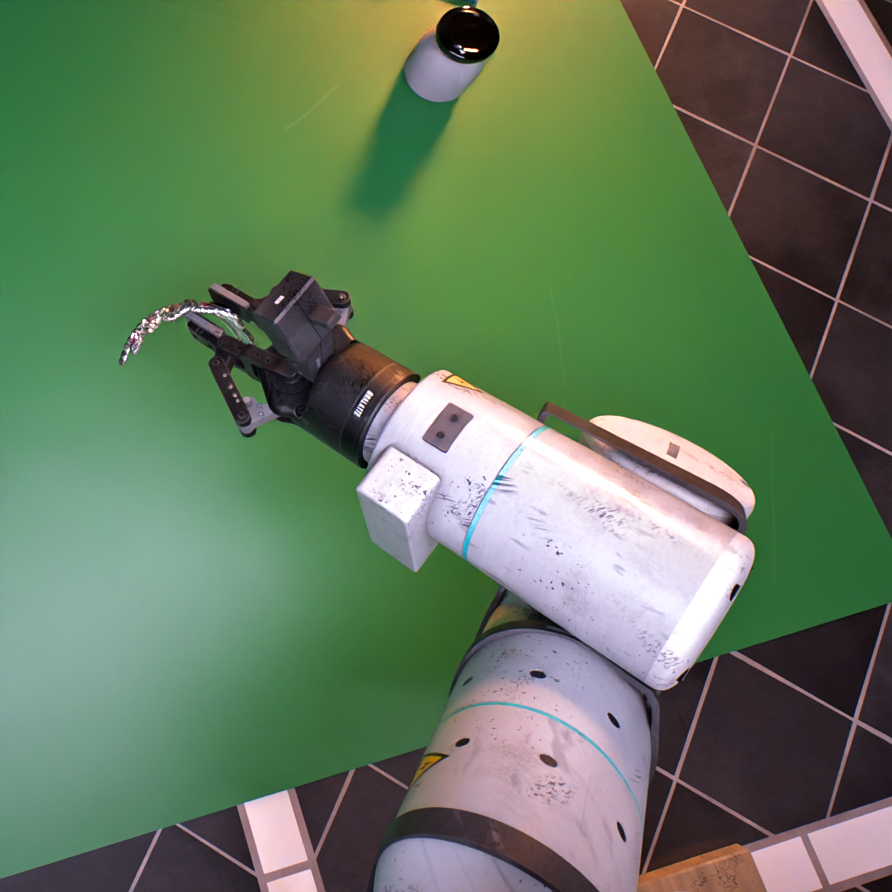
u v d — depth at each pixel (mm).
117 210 971
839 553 873
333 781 815
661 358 928
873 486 893
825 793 814
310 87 1015
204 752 820
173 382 918
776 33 1039
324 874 794
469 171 986
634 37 1036
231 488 888
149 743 822
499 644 565
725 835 804
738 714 833
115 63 1022
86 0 1046
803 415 911
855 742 826
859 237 968
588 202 977
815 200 980
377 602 858
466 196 978
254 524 878
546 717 487
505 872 402
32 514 879
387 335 933
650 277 953
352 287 948
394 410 616
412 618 854
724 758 822
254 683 837
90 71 1019
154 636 848
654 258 959
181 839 801
